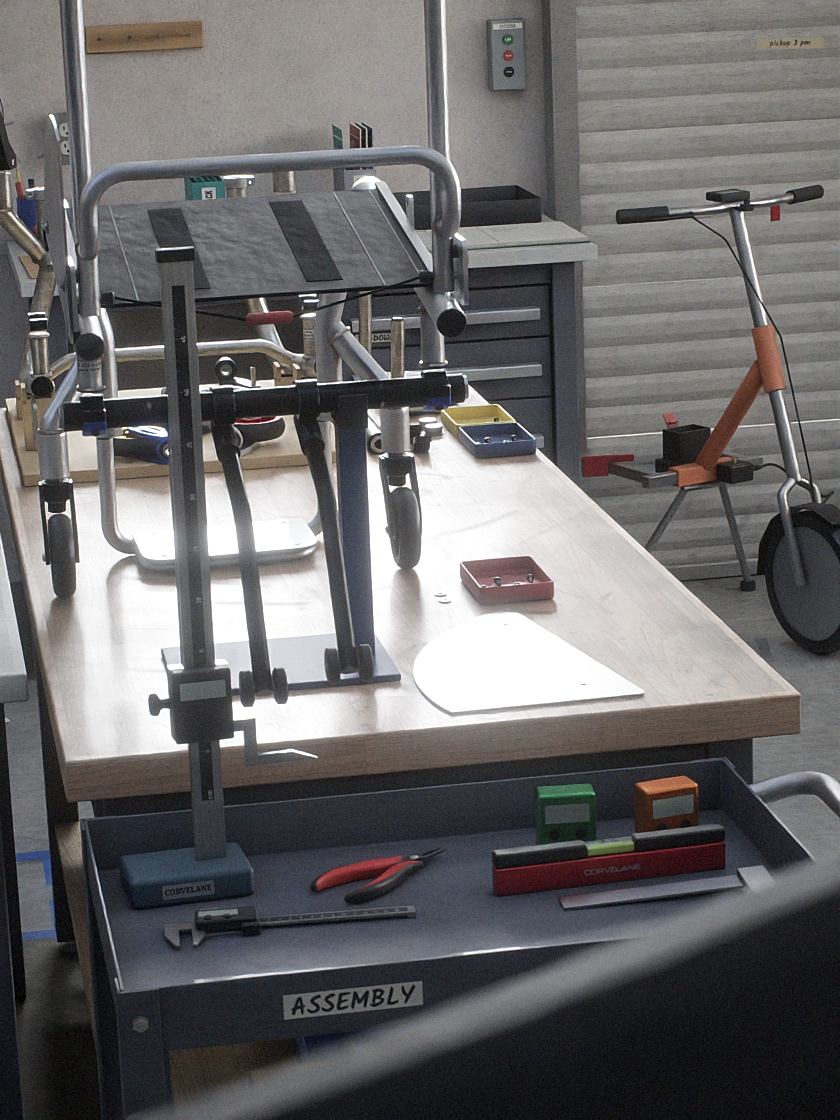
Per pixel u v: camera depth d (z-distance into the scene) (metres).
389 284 3.058
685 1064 0.457
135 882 2.764
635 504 6.833
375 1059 0.444
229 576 3.552
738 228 6.260
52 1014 4.532
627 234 6.690
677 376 6.789
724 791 2.968
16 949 4.579
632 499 6.832
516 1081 0.442
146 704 3.053
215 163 2.874
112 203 6.514
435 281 3.010
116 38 6.409
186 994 2.450
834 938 0.488
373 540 3.699
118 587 3.521
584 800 2.864
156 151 6.503
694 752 3.050
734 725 2.999
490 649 3.193
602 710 2.975
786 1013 0.472
